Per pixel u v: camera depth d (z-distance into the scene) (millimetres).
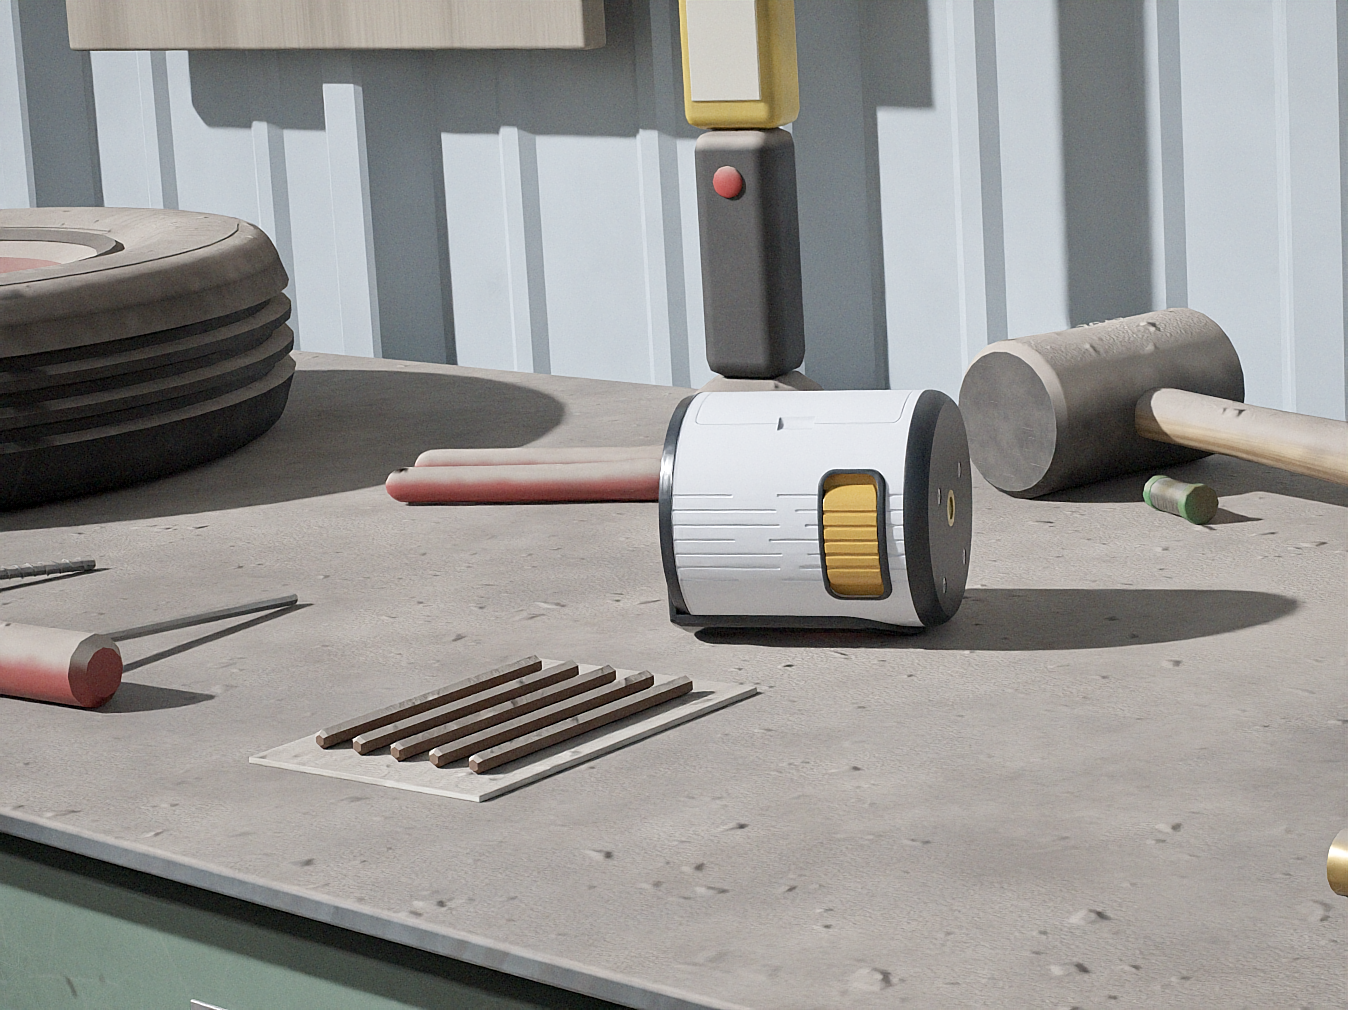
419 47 1693
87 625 1170
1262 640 1049
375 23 1712
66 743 1013
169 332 1424
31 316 1367
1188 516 1221
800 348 1475
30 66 1976
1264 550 1175
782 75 1439
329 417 1574
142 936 986
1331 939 770
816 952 784
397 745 961
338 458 1465
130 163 1969
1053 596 1126
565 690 1017
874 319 1585
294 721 1023
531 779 941
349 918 843
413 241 1788
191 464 1444
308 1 1746
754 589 1066
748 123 1446
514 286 1749
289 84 1855
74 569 1257
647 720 992
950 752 945
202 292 1435
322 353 1779
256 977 950
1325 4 1346
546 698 1010
